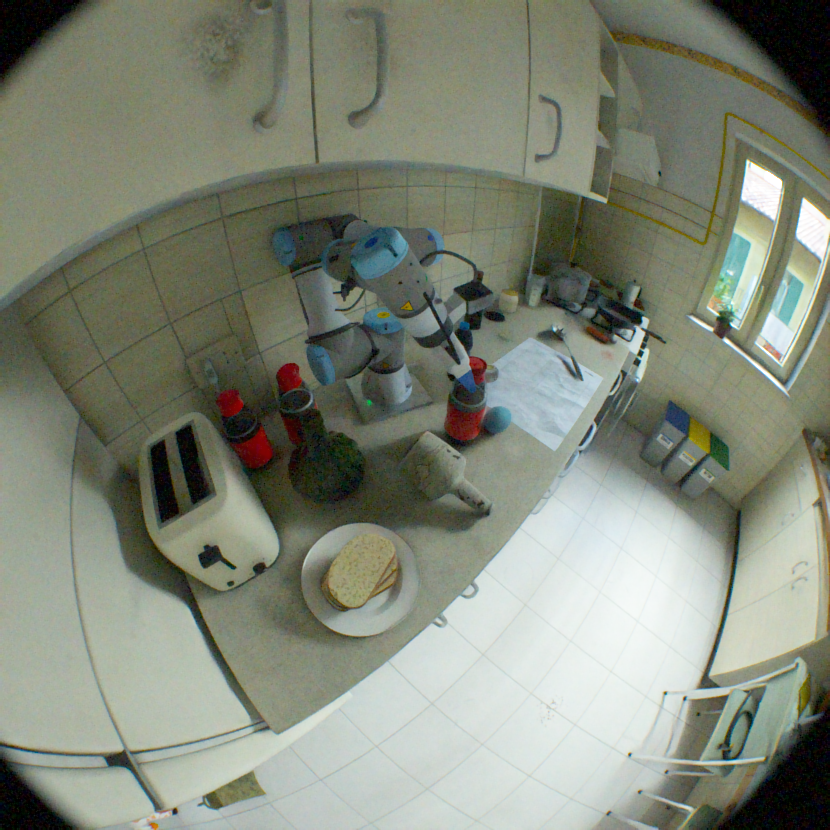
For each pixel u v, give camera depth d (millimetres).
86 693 75
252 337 582
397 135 222
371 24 109
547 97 284
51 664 61
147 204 129
